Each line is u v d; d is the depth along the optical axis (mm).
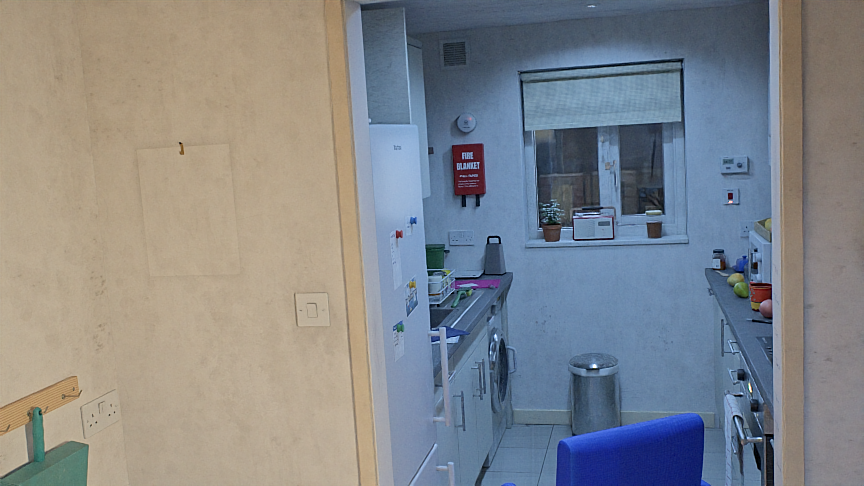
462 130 4777
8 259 1887
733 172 4487
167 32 2095
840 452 1868
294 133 2056
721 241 4572
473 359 3843
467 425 3667
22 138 1941
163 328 2212
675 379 4729
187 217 2152
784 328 1845
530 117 4785
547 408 4920
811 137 1793
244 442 2203
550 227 4770
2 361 1860
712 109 4491
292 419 2162
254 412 2185
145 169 2160
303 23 2013
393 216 2470
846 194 1793
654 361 4742
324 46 2009
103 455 2197
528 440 4691
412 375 2623
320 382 2130
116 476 2249
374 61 2805
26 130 1955
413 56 3931
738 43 4418
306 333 2121
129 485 2302
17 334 1907
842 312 1827
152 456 2273
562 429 4831
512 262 4849
